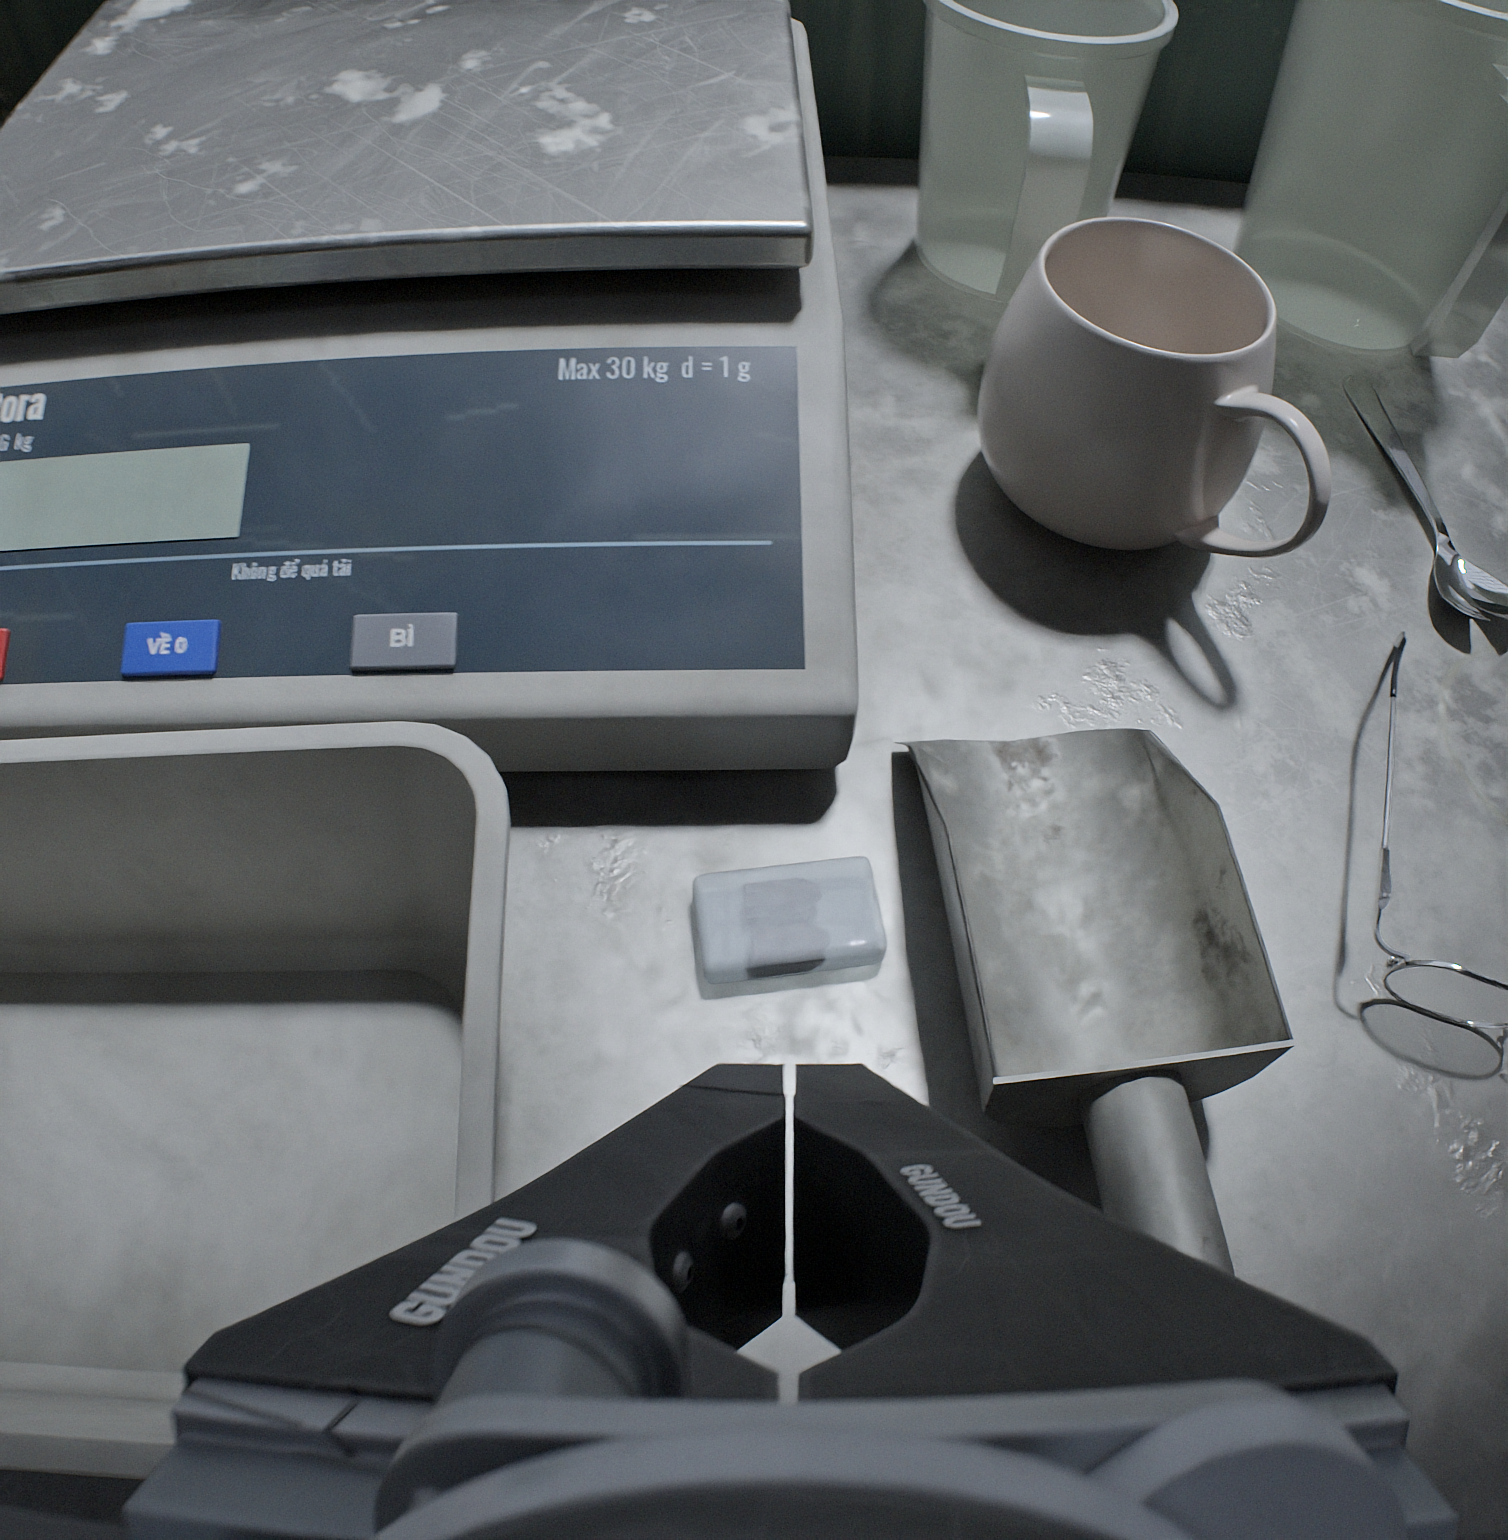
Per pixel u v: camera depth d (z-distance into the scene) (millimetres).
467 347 335
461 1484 52
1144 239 370
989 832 341
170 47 398
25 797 261
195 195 334
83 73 389
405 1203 280
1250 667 380
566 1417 53
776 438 331
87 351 334
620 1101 299
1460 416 459
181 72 385
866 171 543
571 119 355
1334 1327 77
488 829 244
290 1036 302
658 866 336
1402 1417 66
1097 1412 52
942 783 341
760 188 331
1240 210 540
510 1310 66
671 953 322
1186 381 328
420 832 279
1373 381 469
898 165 547
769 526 326
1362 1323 267
